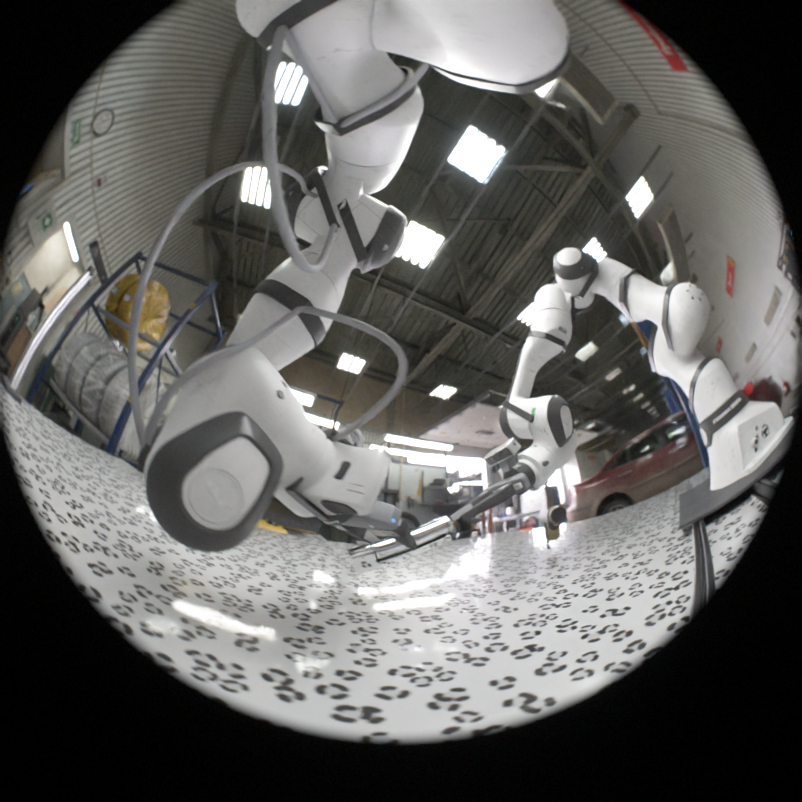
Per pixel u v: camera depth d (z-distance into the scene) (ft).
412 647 0.244
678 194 5.253
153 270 7.641
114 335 2.656
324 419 9.822
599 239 15.591
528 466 1.129
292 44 0.165
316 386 21.121
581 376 22.217
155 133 3.052
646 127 3.547
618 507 6.175
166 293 3.962
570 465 27.360
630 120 3.829
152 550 0.261
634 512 1.020
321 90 0.334
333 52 0.229
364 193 0.998
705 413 0.429
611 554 0.508
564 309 1.553
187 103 3.393
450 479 11.082
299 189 0.887
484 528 8.127
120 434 1.531
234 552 0.763
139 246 5.857
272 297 0.712
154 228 6.479
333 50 0.222
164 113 2.676
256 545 1.091
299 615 0.354
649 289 0.955
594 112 2.883
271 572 0.689
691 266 8.983
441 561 1.437
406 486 10.589
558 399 1.277
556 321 1.519
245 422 0.432
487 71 0.242
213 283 4.051
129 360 0.258
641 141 4.946
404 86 0.353
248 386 0.499
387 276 14.979
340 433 0.717
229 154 9.205
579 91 2.536
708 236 4.406
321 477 0.568
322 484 0.547
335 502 0.498
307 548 1.496
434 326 20.064
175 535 0.185
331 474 0.579
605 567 0.410
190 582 0.245
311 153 11.892
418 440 11.298
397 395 24.858
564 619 0.200
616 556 0.452
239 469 0.357
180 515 0.206
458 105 10.035
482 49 0.169
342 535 3.226
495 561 1.203
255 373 0.532
